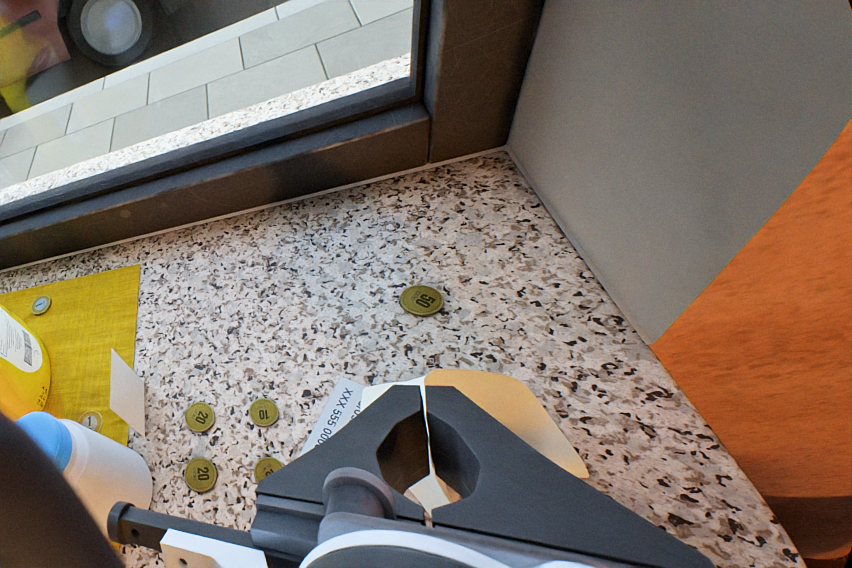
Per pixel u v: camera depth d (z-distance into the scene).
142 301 0.415
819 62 0.147
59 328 0.439
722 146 0.185
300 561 0.117
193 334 0.370
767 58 0.163
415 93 0.340
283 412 0.303
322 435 0.284
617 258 0.255
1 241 0.494
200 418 0.324
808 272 0.193
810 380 0.256
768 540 0.193
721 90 0.181
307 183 0.390
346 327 0.318
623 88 0.226
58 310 0.454
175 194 0.415
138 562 0.289
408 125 0.337
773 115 0.165
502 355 0.267
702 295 0.210
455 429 0.142
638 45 0.214
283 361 0.324
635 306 0.250
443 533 0.093
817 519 0.444
